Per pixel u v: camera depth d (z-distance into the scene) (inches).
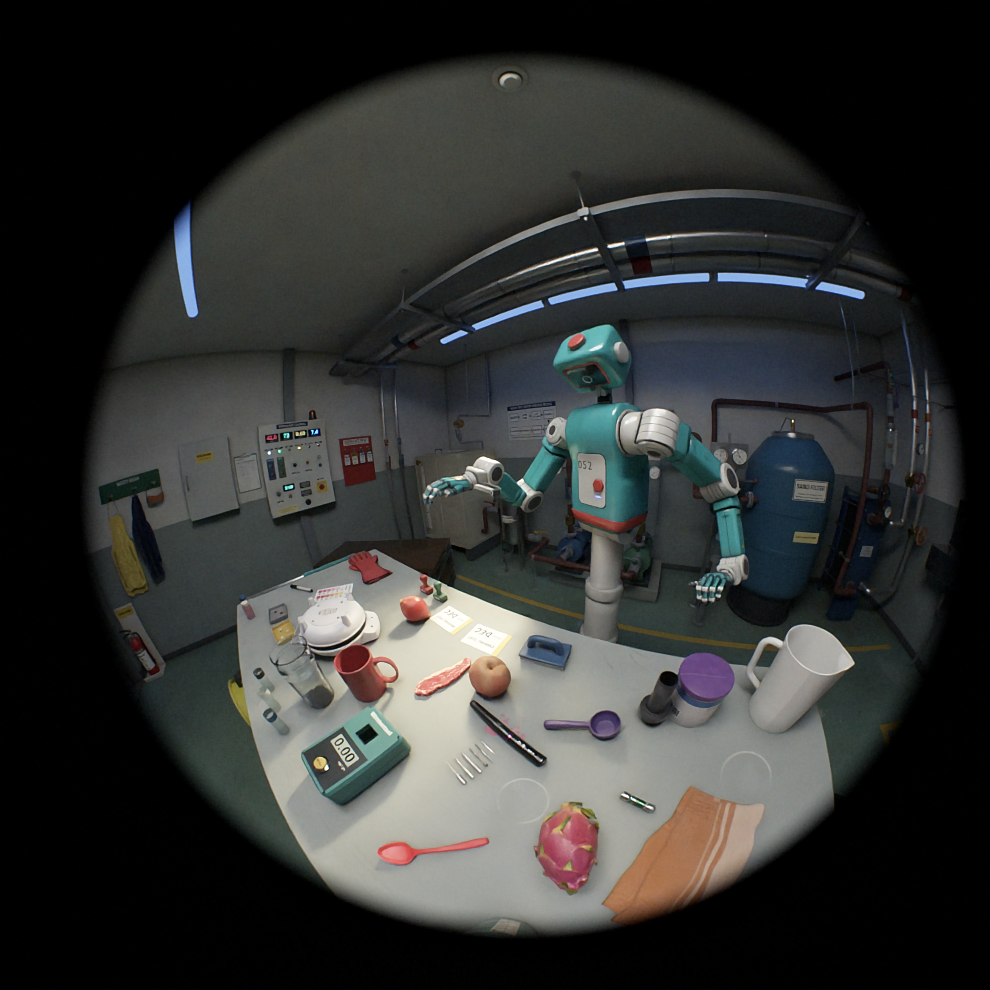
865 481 26.05
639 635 58.24
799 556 38.86
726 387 64.12
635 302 61.23
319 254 25.90
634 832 4.66
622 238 28.23
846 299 19.18
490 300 51.35
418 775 8.58
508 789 8.26
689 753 8.41
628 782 7.80
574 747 10.85
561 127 10.06
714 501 19.57
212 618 38.65
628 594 74.95
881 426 29.42
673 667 15.69
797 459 38.03
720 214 14.74
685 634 54.55
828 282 18.64
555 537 114.37
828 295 22.78
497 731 11.92
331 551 83.84
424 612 23.61
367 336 55.22
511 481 26.17
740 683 11.89
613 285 51.04
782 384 52.18
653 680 14.99
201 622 34.47
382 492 104.24
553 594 82.15
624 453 20.23
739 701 10.49
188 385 30.21
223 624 41.93
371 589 29.48
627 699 13.86
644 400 81.05
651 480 86.41
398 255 35.02
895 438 17.72
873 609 27.42
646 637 56.98
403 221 25.75
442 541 88.85
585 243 28.41
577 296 57.72
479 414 121.68
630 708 13.05
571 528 84.09
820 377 42.52
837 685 18.72
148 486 21.67
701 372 67.55
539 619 70.01
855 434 38.00
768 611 46.98
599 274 38.05
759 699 8.84
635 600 73.52
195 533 37.38
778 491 42.43
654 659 17.03
